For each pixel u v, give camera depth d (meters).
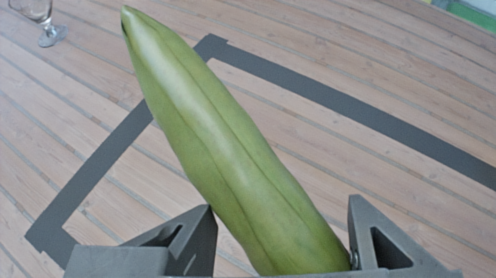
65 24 0.579
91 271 0.086
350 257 0.126
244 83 0.485
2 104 0.480
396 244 0.106
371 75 0.491
